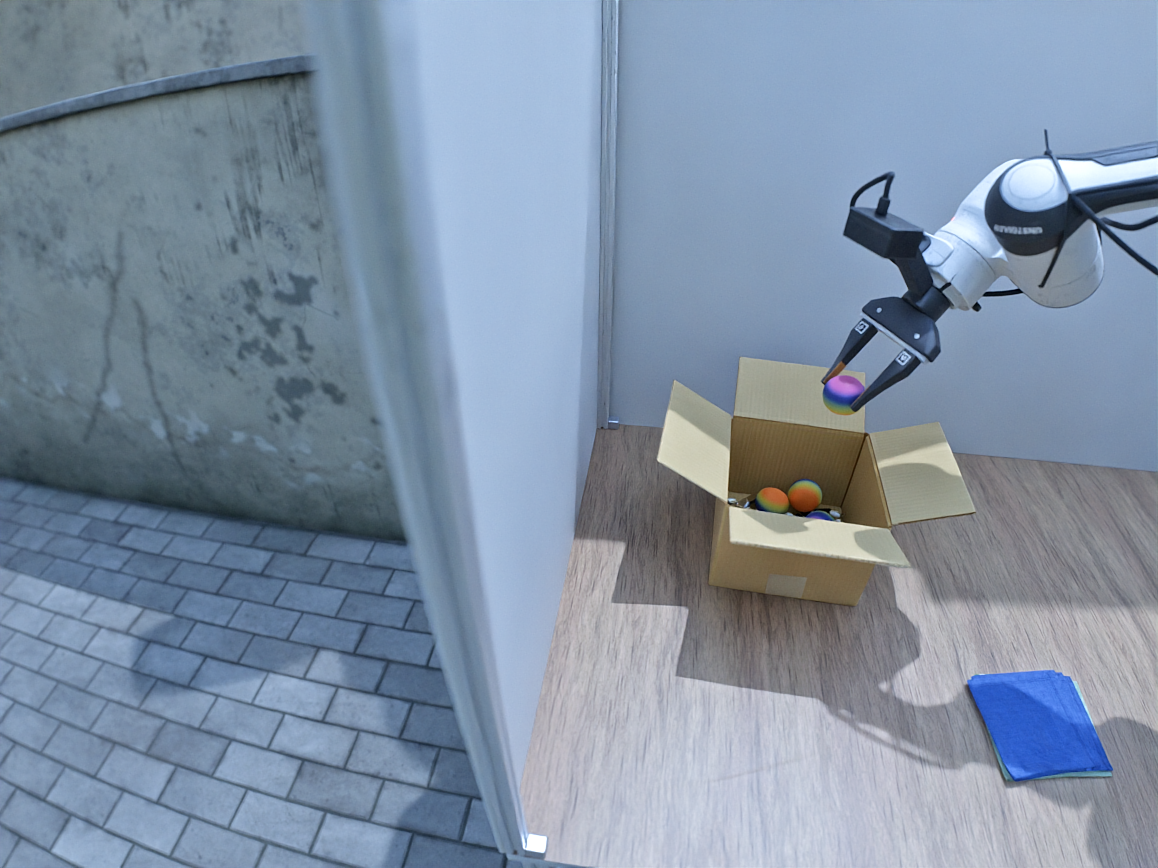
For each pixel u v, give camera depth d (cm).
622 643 74.3
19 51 252.5
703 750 62.5
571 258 64.3
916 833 53.0
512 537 46.7
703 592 80.6
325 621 164.7
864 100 74.0
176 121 118.8
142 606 166.5
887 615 76.1
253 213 130.5
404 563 183.0
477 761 40.9
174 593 171.2
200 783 124.2
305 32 240.8
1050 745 57.8
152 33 245.0
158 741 131.8
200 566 180.6
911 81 71.2
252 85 112.5
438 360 21.8
